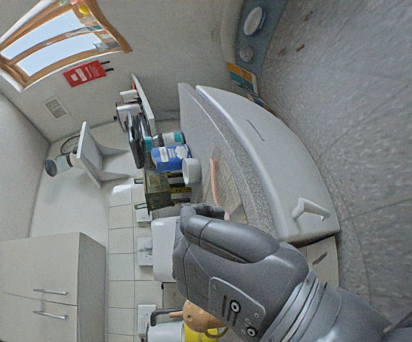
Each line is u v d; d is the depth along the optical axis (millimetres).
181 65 452
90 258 688
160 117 954
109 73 668
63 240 632
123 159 1001
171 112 975
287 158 122
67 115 1065
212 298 77
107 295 818
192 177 410
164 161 481
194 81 585
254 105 162
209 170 321
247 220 191
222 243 68
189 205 122
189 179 418
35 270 651
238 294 56
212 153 273
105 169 1032
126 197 912
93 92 853
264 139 158
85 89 819
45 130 1210
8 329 640
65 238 631
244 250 56
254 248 52
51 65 565
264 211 154
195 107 265
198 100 238
